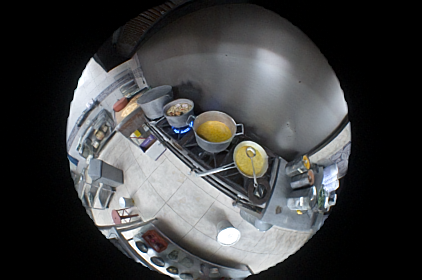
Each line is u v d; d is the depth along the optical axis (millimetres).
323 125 202
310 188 228
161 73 864
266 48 212
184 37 354
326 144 203
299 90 247
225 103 688
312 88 170
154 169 1315
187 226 810
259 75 364
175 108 797
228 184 522
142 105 717
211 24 212
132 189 1025
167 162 1412
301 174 379
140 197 975
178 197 1078
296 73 199
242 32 200
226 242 486
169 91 804
